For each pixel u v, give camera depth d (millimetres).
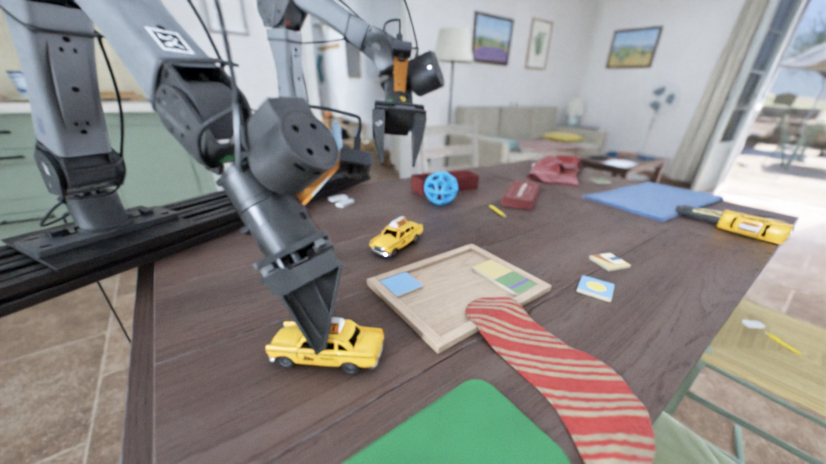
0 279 409
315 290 323
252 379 332
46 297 433
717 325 439
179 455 263
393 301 444
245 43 2274
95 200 491
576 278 537
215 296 458
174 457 261
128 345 1346
